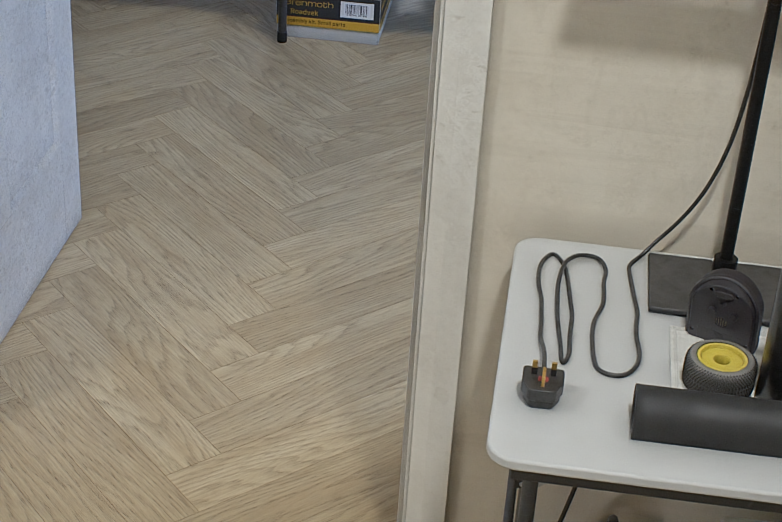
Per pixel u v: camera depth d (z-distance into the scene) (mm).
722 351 1821
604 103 2025
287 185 3663
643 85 2004
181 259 3348
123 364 3000
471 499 2394
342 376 3007
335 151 3828
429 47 4421
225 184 3650
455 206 2120
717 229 2096
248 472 2739
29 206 3097
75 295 3202
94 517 2612
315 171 3731
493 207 2127
